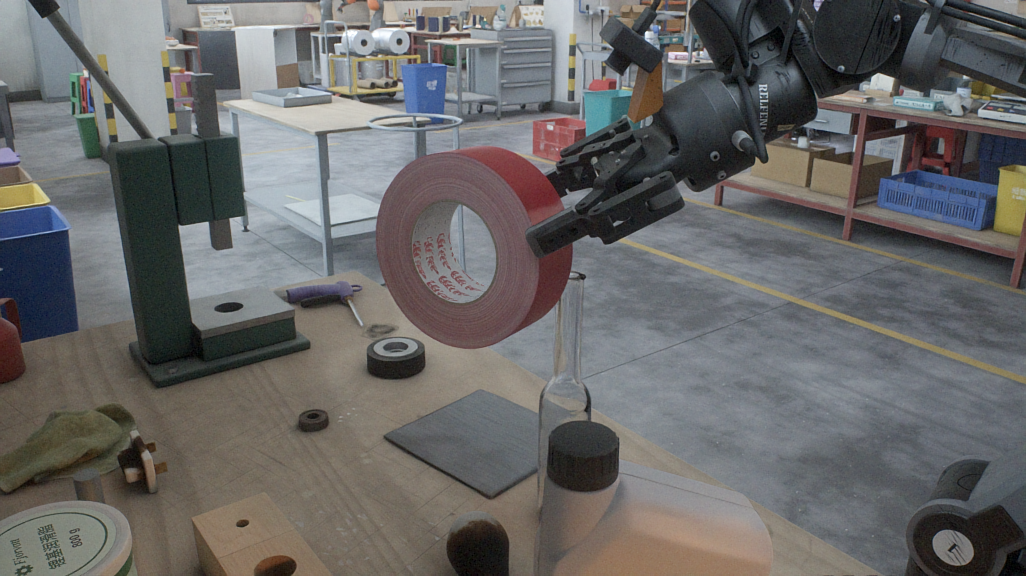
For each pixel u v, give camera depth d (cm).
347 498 83.9
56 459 85.9
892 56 48.9
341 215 408.5
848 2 49.2
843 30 49.8
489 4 1363.1
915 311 362.9
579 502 44.8
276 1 1149.7
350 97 1009.0
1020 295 383.8
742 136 52.9
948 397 285.8
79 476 76.0
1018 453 53.4
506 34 841.3
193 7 1077.4
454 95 857.5
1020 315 359.7
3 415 98.2
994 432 262.8
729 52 55.4
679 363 310.2
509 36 844.3
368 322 127.5
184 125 694.3
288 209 423.2
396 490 85.4
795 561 75.3
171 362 110.0
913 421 269.6
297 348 116.7
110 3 582.6
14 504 81.3
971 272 414.8
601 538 45.2
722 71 58.8
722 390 289.8
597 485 44.6
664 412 274.5
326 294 135.3
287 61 1013.5
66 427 89.7
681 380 296.9
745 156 55.1
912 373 303.7
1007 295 383.6
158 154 101.2
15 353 106.9
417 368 110.6
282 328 116.0
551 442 45.4
